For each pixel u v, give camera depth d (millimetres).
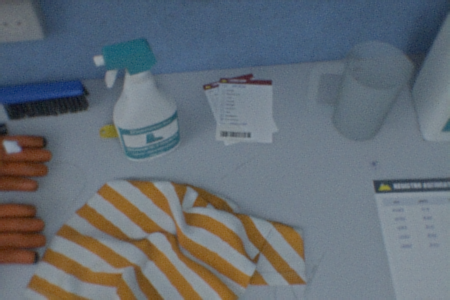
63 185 955
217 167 977
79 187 953
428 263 885
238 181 963
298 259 887
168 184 920
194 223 887
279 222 923
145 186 923
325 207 938
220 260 876
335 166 980
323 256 893
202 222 881
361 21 1024
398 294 858
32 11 861
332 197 948
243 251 861
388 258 888
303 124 1026
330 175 971
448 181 963
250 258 865
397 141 1009
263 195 949
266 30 1016
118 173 968
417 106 1031
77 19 941
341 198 948
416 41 1091
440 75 923
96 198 936
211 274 849
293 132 1017
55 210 930
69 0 903
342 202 944
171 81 1075
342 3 979
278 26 1011
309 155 992
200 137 1009
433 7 1013
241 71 1090
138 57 773
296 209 936
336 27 1030
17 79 1056
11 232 871
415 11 1017
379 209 933
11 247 865
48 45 986
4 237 861
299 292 862
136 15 948
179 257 859
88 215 922
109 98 1052
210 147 998
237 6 956
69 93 993
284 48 1065
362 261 889
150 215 909
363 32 1051
